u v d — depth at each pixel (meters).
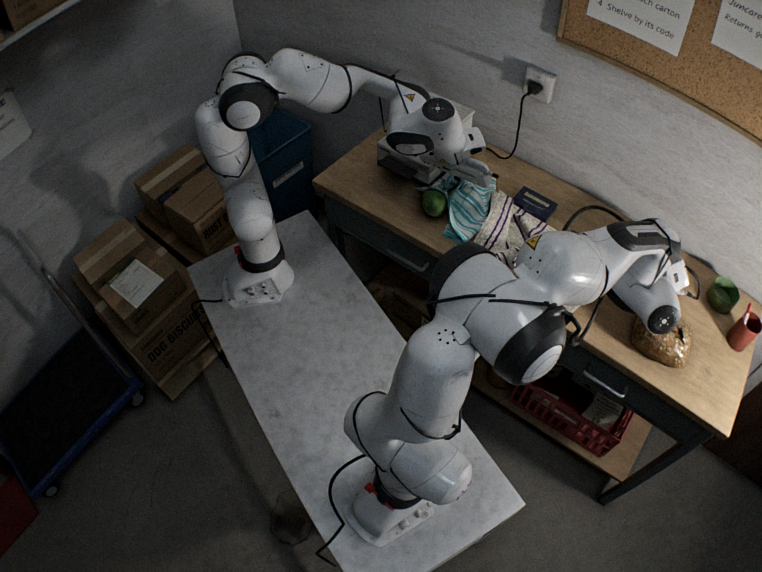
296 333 1.390
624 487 1.489
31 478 1.602
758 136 0.882
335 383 1.301
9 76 1.222
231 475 1.815
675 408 1.065
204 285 1.495
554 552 1.601
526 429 1.888
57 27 1.272
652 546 1.564
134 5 1.477
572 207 1.376
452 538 1.064
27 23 0.987
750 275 1.155
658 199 1.251
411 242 1.346
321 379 1.309
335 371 1.321
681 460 1.751
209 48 1.896
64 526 1.652
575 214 0.802
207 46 1.881
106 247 1.819
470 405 1.958
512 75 1.311
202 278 1.511
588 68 1.128
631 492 1.701
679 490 1.679
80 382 1.858
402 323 1.963
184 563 1.607
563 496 1.722
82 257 1.798
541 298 0.622
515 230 1.322
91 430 1.740
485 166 1.197
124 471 1.810
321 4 1.560
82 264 1.776
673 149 1.110
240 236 1.162
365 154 1.521
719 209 1.115
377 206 1.389
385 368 1.322
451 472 0.785
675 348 1.028
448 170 1.277
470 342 0.661
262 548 1.653
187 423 1.938
